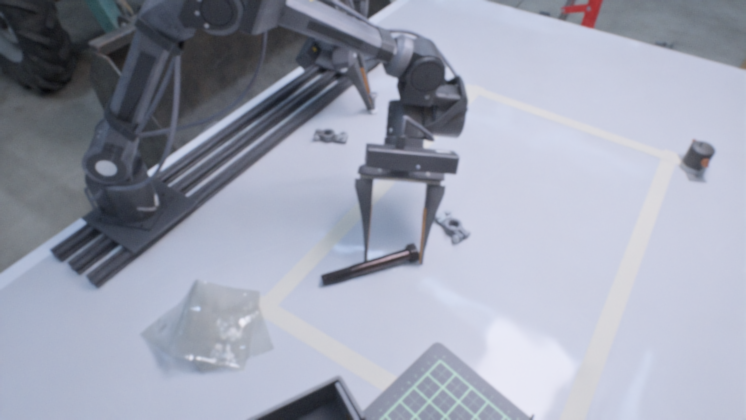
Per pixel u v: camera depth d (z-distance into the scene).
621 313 0.718
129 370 0.654
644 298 0.736
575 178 0.916
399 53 0.654
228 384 0.642
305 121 1.019
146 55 0.610
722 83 1.141
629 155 0.962
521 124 1.027
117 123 0.658
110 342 0.681
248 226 0.829
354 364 0.662
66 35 2.146
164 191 0.847
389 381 0.646
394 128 0.727
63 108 2.329
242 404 0.624
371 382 0.645
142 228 0.785
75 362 0.661
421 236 0.767
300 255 0.788
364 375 0.651
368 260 0.757
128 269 0.767
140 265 0.772
